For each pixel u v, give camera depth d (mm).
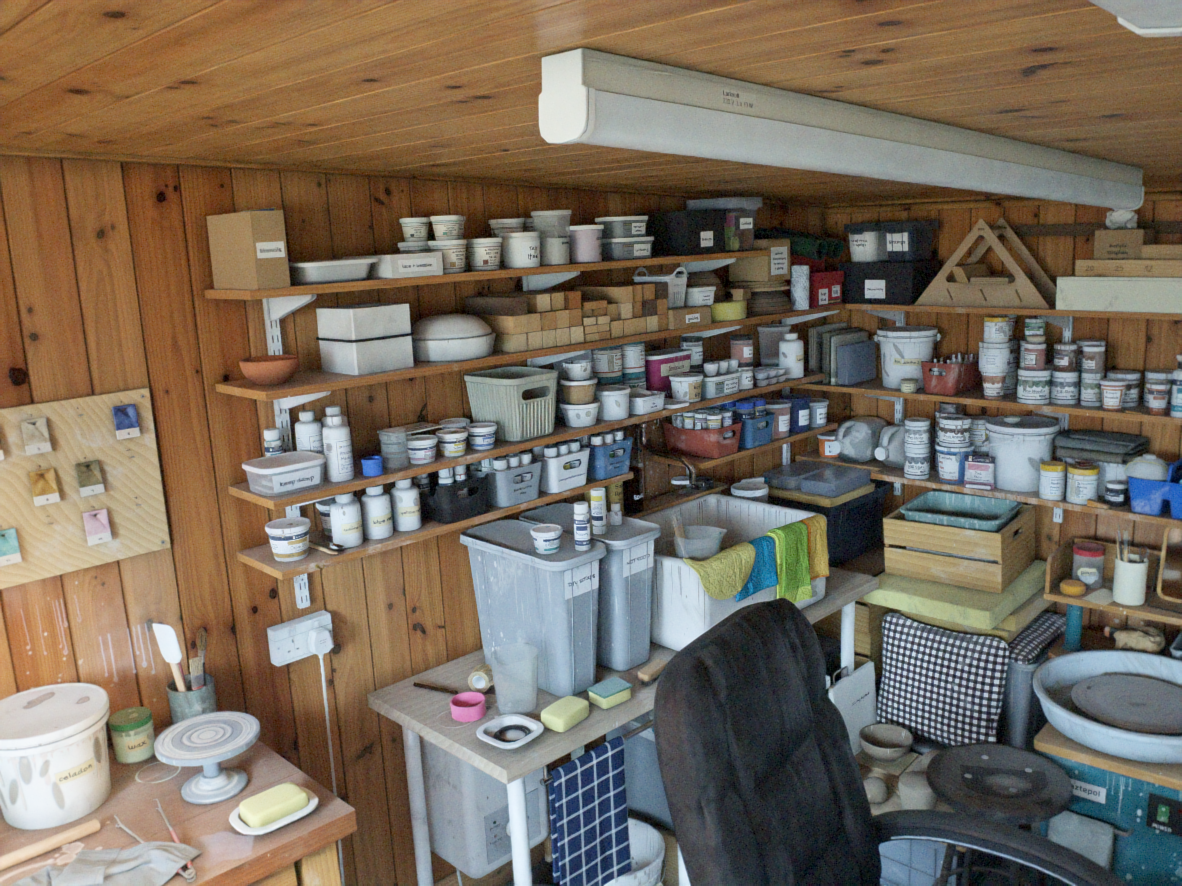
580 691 2413
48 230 1866
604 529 2492
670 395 3004
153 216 2000
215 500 2163
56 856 1673
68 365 1920
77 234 1903
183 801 1835
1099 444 2944
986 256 3253
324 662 2402
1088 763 2365
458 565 2657
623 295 2643
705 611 2547
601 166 2260
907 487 3613
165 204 2014
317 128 1615
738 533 3127
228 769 1925
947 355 3350
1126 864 2356
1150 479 2769
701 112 1172
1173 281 2636
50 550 1922
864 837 1949
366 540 2233
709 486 3200
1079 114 1486
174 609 2125
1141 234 2741
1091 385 2893
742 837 1641
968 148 1659
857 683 3124
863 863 1945
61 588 1957
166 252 2027
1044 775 2327
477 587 2541
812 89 1289
